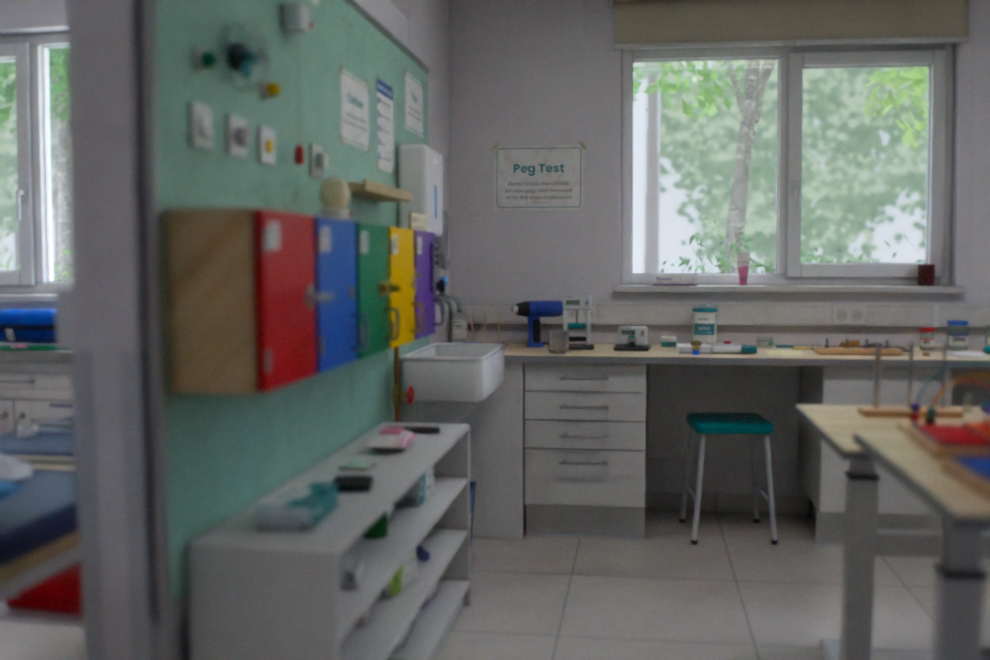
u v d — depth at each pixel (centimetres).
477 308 453.3
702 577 353.1
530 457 401.2
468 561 323.9
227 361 175.7
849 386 380.4
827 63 432.7
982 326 420.5
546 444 399.9
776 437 439.0
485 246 455.0
